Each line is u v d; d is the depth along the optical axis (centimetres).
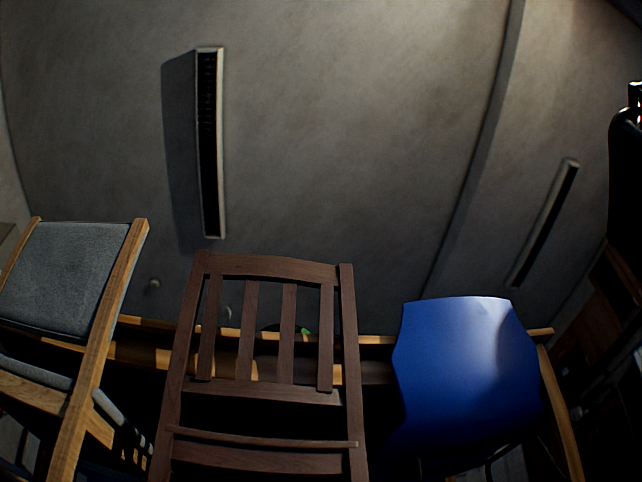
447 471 81.0
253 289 86.2
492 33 201.0
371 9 197.1
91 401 52.7
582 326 310.4
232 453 58.1
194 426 122.7
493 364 75.0
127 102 229.7
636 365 142.8
